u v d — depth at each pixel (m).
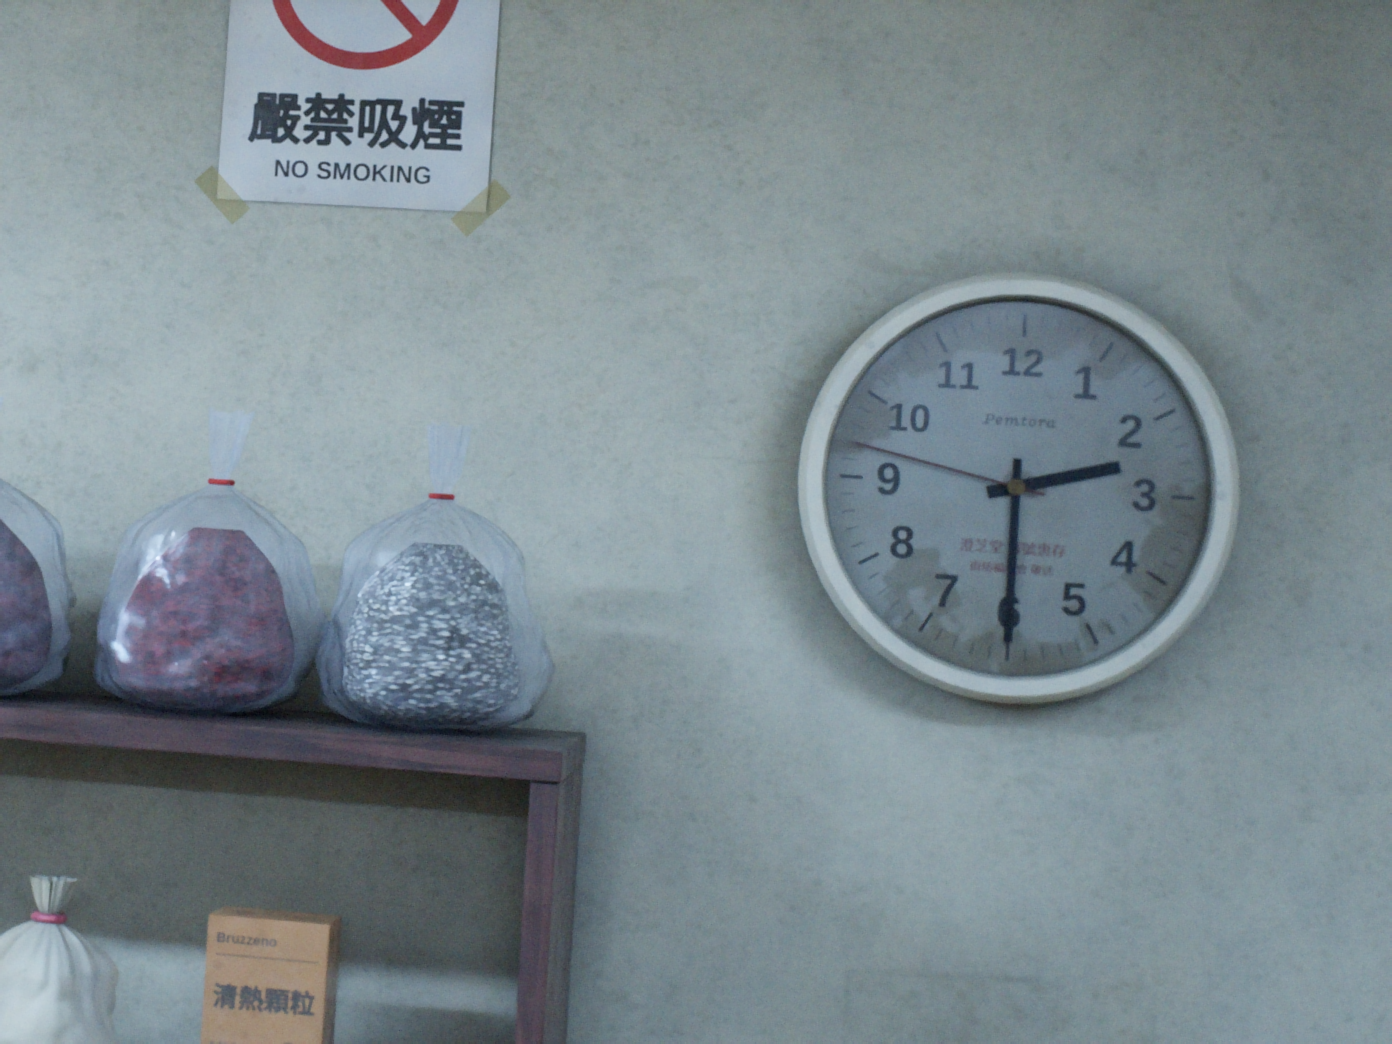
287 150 2.433
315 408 2.417
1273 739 2.293
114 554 2.434
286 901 2.395
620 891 2.357
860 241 2.363
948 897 2.320
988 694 2.283
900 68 2.367
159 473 2.433
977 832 2.320
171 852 2.411
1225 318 2.318
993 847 2.318
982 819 2.320
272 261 2.430
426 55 2.420
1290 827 2.287
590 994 2.355
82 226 2.455
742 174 2.380
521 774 2.155
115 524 2.435
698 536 2.366
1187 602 2.264
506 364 2.397
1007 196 2.349
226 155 2.440
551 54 2.408
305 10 2.437
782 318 2.368
